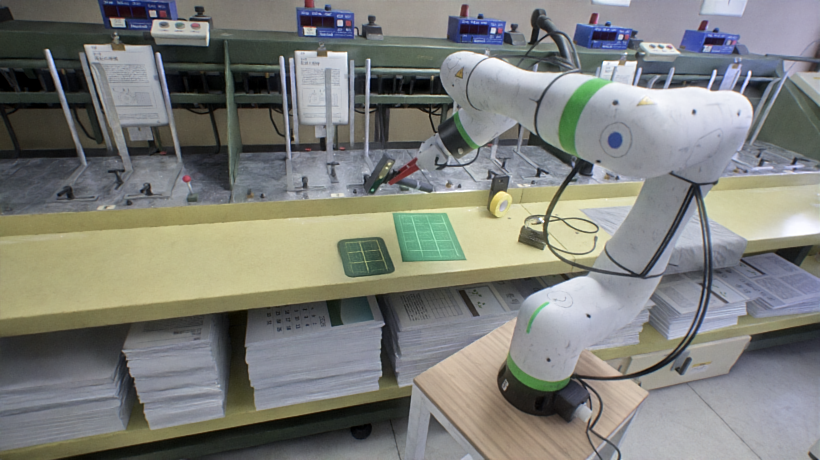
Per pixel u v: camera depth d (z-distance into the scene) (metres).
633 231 0.823
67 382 1.068
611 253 0.869
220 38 1.474
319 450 1.514
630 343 1.624
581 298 0.845
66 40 1.365
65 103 1.294
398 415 1.559
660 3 2.929
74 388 1.093
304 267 1.123
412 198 1.411
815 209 1.679
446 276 1.159
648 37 3.036
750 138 2.301
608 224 1.447
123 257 1.104
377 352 1.298
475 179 1.524
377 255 1.190
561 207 1.533
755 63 2.107
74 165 1.403
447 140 1.052
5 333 0.917
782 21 3.256
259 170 1.473
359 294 1.113
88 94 1.426
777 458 1.616
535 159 1.757
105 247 1.135
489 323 1.386
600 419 0.905
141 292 0.997
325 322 1.225
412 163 1.181
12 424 1.095
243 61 1.525
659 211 0.774
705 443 1.648
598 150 0.632
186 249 1.154
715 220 1.533
